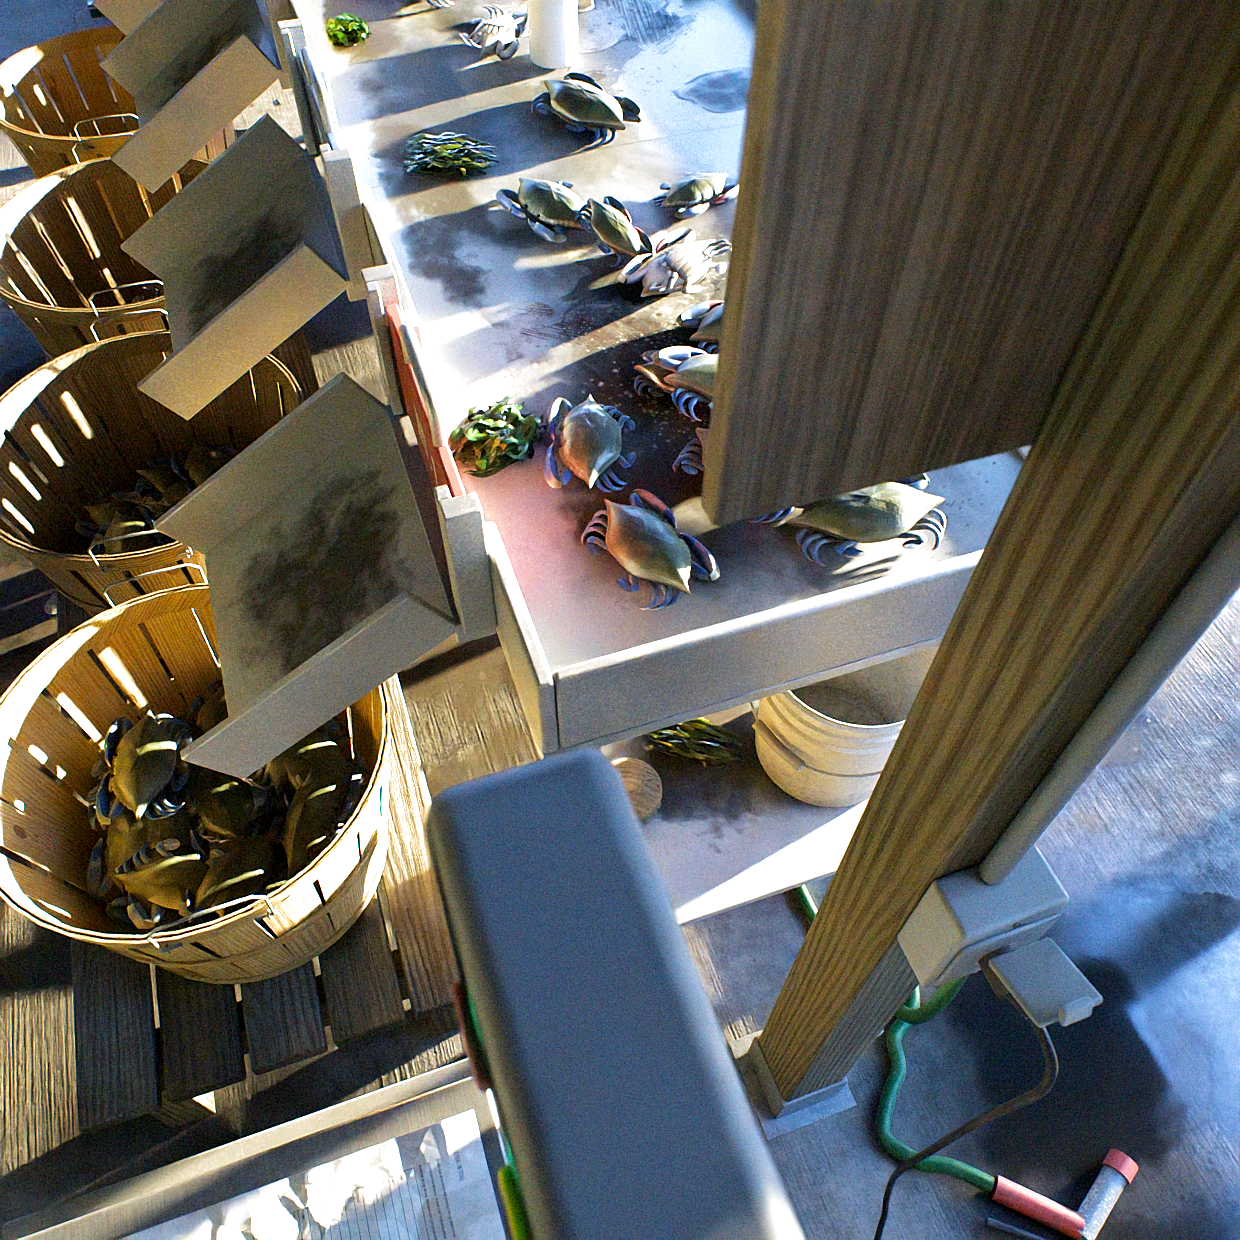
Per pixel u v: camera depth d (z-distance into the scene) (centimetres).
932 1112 148.0
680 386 102.5
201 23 166.1
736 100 145.1
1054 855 171.5
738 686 85.4
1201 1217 140.6
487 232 125.5
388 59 150.4
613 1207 27.7
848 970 101.1
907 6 32.3
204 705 132.8
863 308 41.8
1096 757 61.6
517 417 103.9
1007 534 57.1
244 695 101.7
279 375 153.5
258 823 126.2
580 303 117.7
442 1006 128.4
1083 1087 150.0
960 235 40.5
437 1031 151.3
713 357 103.8
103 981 129.3
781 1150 144.7
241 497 109.3
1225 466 43.4
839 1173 143.2
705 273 118.1
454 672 190.4
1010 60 35.1
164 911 117.4
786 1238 27.6
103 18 339.1
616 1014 30.7
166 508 160.9
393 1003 128.3
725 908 135.9
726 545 96.7
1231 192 38.1
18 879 111.8
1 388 233.8
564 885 33.0
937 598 85.2
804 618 80.4
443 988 129.5
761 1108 147.3
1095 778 180.1
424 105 142.9
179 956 112.3
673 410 107.5
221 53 144.3
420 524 98.2
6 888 105.1
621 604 92.5
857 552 94.0
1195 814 176.4
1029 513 54.7
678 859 139.7
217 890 117.2
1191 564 49.8
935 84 34.8
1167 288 42.1
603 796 35.0
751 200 36.3
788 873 138.8
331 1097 147.8
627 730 84.9
